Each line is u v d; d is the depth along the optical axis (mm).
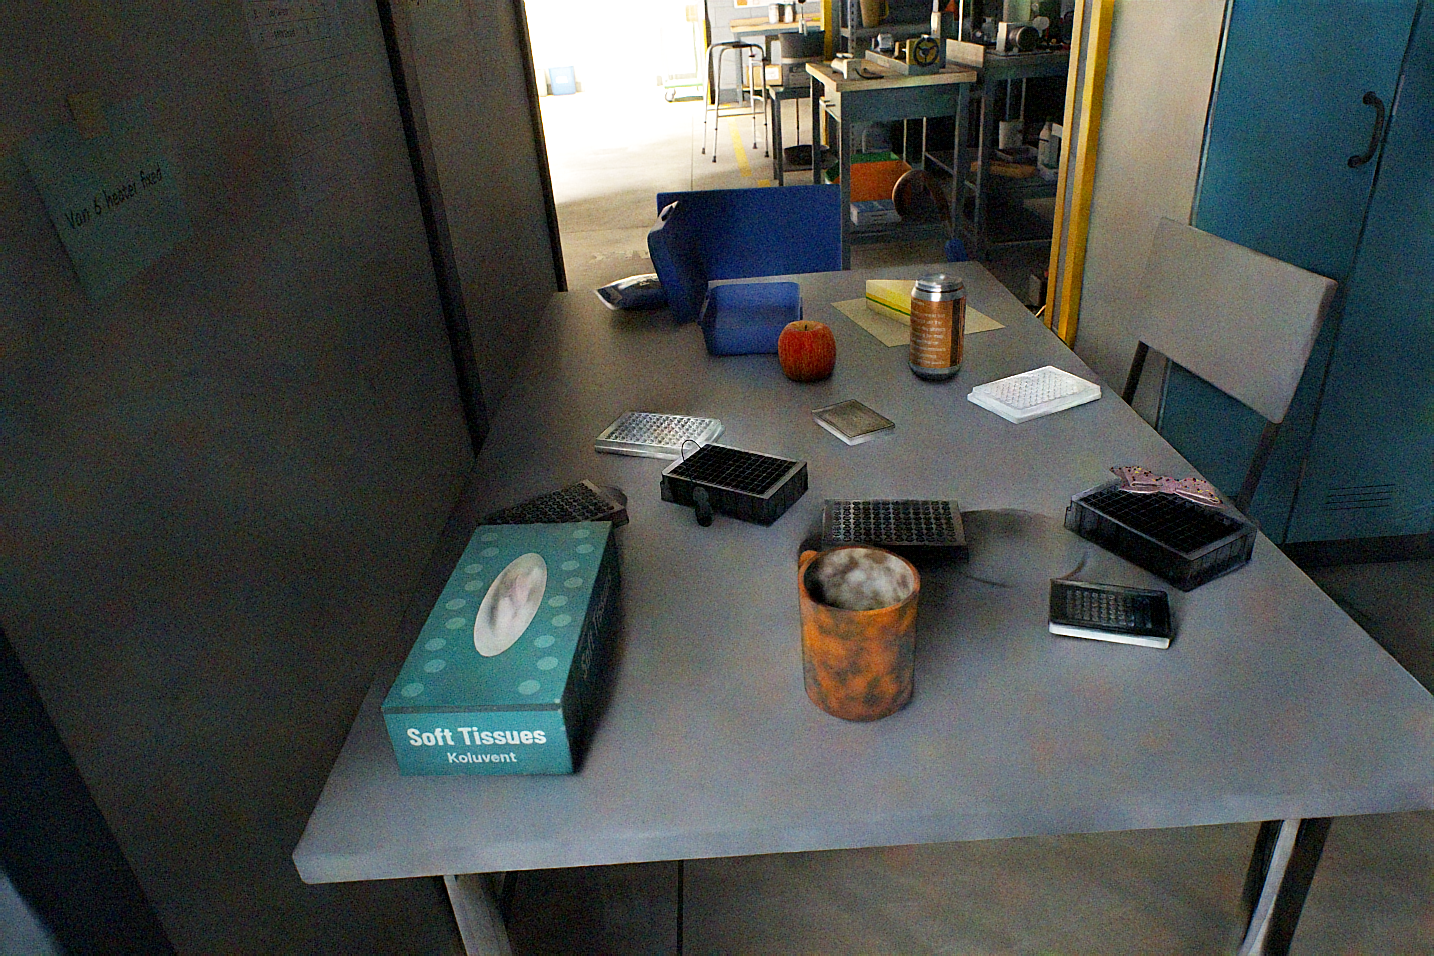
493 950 695
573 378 1250
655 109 10663
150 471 568
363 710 682
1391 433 1789
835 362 1233
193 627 601
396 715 593
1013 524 844
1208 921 1268
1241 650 671
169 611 577
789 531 861
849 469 962
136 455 556
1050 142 4045
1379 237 1611
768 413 1102
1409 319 1682
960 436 1011
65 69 518
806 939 1287
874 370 1198
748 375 1214
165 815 558
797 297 1411
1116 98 1853
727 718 647
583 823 574
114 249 548
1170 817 564
